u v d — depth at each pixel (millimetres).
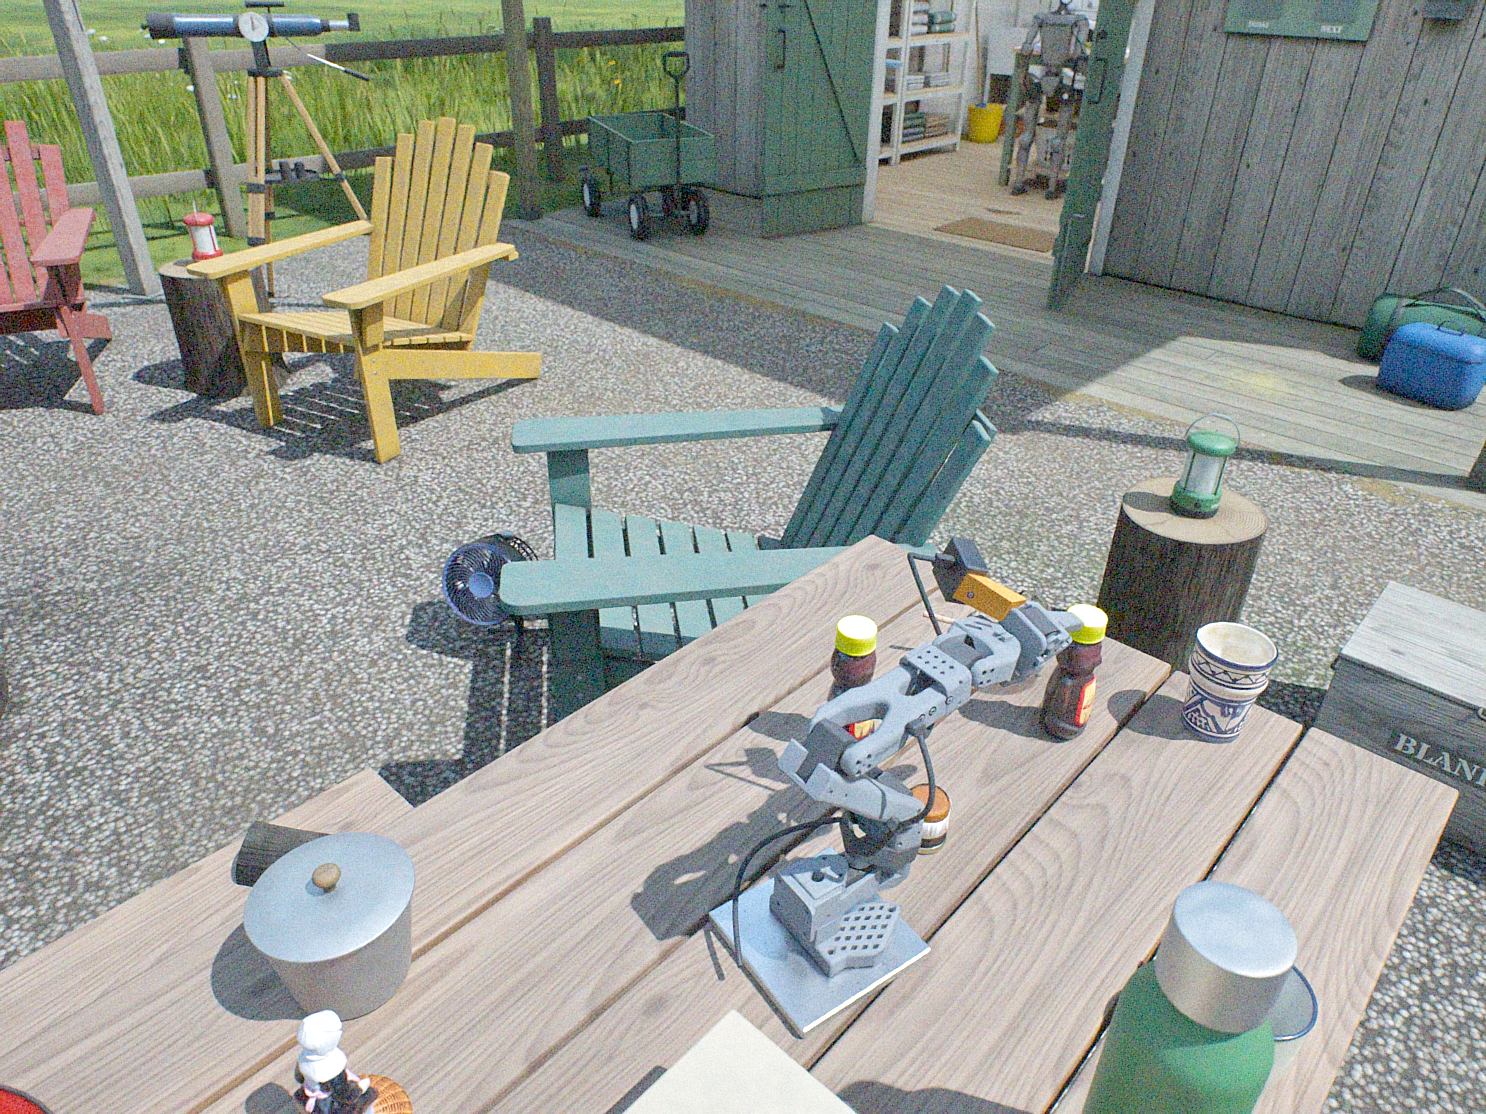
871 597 1335
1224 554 2146
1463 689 1894
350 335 3223
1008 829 989
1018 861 955
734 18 6354
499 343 4314
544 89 6860
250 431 3510
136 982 827
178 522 2964
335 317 3532
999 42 8810
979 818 1000
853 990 820
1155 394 3952
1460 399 3829
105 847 1913
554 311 4695
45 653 2419
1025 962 860
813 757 752
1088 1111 651
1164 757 1082
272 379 3500
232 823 1970
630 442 2189
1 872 1858
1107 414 3779
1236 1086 558
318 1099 674
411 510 3051
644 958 857
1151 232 5109
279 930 754
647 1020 807
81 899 1809
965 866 948
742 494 3179
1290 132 4535
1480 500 3234
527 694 2322
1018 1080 771
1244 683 1049
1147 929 891
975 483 3274
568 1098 751
